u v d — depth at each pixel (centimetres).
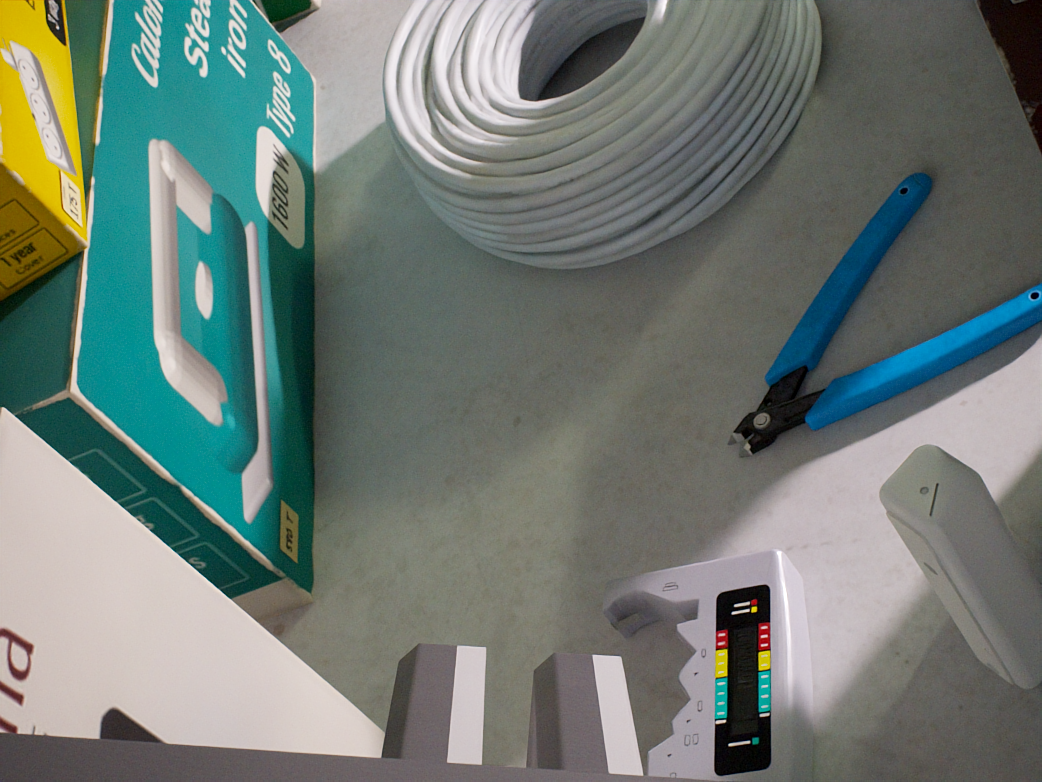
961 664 60.2
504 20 79.4
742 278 72.9
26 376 64.6
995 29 67.9
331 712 61.2
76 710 49.8
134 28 76.0
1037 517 61.8
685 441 69.9
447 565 72.0
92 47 73.6
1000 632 55.9
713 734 60.6
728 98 72.0
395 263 82.2
